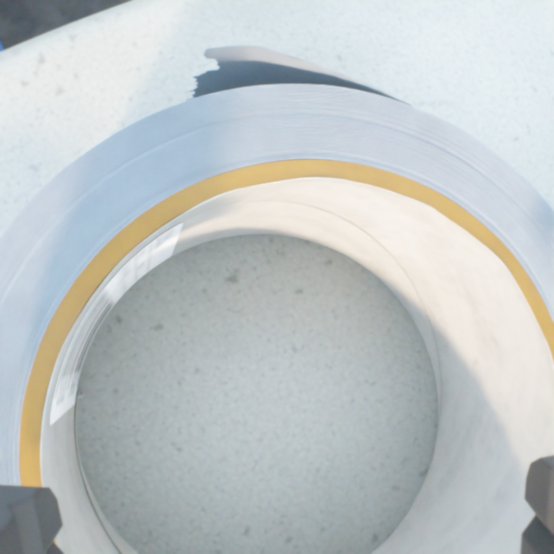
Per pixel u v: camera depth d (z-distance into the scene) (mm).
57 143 125
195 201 84
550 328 94
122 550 110
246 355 128
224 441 125
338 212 108
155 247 96
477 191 94
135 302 125
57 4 738
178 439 123
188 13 135
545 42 157
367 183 90
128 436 121
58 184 80
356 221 110
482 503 108
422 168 92
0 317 77
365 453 131
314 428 129
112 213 82
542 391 97
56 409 88
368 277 136
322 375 131
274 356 130
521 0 157
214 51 88
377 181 90
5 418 75
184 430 124
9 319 77
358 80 92
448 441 129
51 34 131
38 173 123
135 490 120
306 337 132
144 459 121
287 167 88
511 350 104
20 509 54
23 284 78
